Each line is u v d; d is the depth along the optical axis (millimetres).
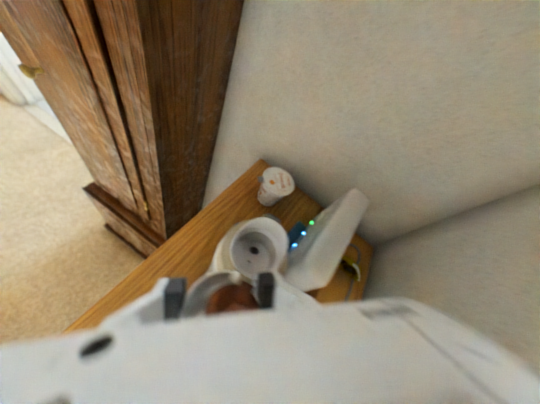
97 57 292
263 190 397
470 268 280
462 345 76
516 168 287
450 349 74
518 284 230
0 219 1028
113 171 564
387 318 86
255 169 478
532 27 219
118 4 227
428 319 87
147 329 74
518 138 269
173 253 323
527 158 277
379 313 88
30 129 1283
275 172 402
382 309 91
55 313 931
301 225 428
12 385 57
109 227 1111
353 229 289
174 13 252
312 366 64
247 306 124
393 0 251
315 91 356
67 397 54
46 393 55
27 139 1249
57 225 1087
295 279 260
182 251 329
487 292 247
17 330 877
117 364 62
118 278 1063
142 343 68
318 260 240
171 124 373
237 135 519
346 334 76
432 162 331
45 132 1304
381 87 305
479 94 262
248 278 150
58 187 1176
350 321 83
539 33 220
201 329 74
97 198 816
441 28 246
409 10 250
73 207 1151
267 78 387
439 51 257
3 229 1013
